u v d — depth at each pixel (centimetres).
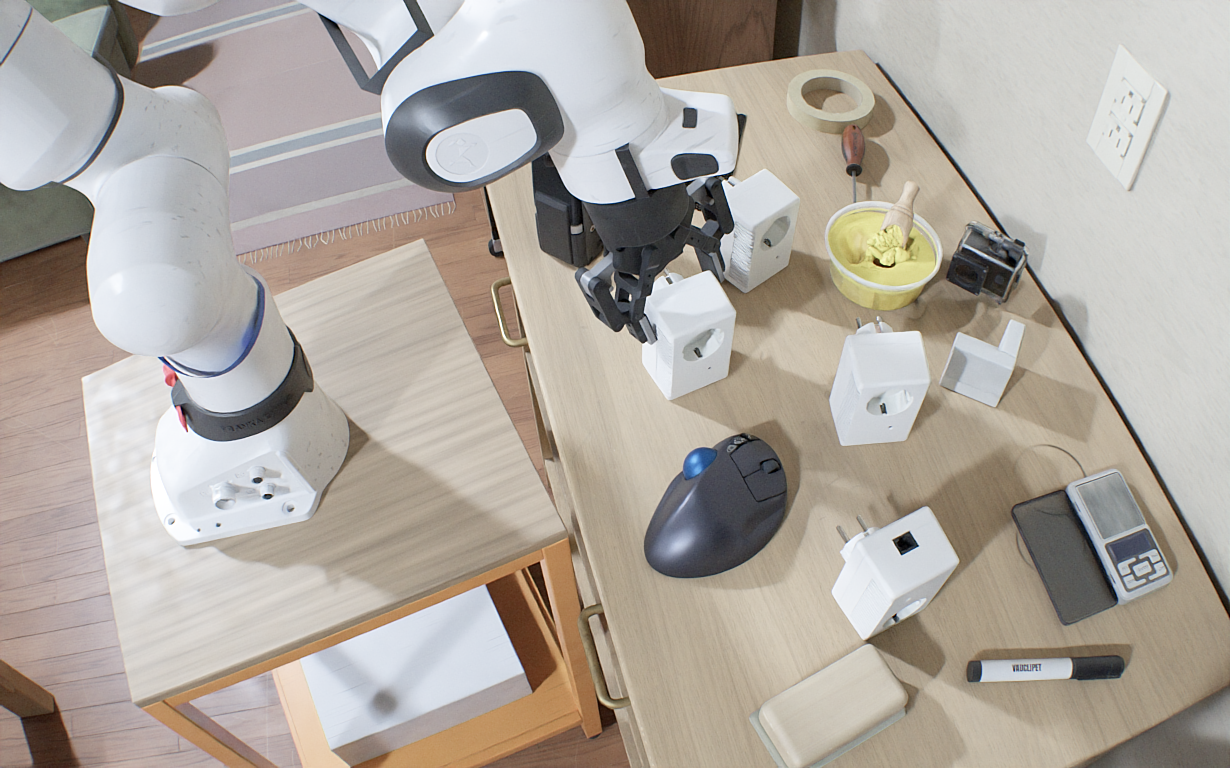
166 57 269.7
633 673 69.4
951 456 79.4
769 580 73.5
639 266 73.1
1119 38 69.6
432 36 57.4
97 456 93.6
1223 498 69.7
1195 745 76.7
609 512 77.7
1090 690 65.8
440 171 58.2
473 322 197.5
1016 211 94.5
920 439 80.6
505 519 88.2
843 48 125.6
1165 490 78.2
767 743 64.6
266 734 145.9
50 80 52.0
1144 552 70.8
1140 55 67.6
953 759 63.7
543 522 87.9
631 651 70.4
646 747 66.1
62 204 190.4
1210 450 70.6
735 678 68.8
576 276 72.3
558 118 58.1
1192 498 74.2
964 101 98.7
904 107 108.2
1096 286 83.4
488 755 131.4
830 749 61.5
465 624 131.8
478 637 130.5
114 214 59.3
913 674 68.0
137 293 57.5
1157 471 79.1
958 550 74.1
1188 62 62.0
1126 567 69.9
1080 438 79.8
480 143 57.0
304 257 211.4
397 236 213.8
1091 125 76.8
